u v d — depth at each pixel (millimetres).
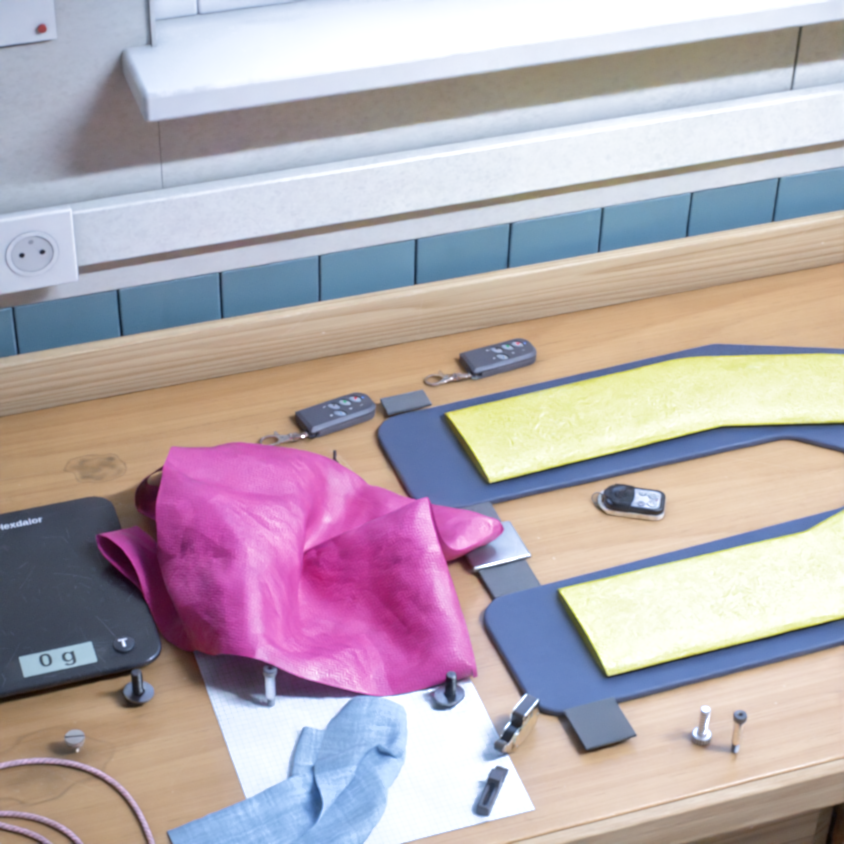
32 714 1670
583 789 1623
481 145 1987
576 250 2123
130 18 1804
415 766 1636
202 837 1572
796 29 2051
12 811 1586
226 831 1577
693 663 1723
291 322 2015
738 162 2122
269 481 1803
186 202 1910
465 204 2040
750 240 2149
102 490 1890
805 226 2162
